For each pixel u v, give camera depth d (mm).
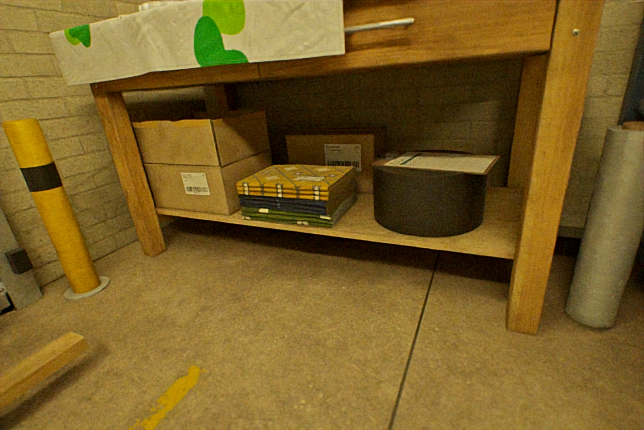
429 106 1461
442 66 1383
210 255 1437
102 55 1061
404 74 1455
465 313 972
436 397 729
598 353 804
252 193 1187
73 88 1334
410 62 754
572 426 649
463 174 929
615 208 759
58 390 827
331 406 729
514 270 850
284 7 766
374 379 785
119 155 1298
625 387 716
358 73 1535
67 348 808
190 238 1620
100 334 1011
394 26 703
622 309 937
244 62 861
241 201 1238
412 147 1558
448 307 1002
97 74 1104
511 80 1303
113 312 1109
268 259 1364
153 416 739
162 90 1698
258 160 1430
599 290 833
